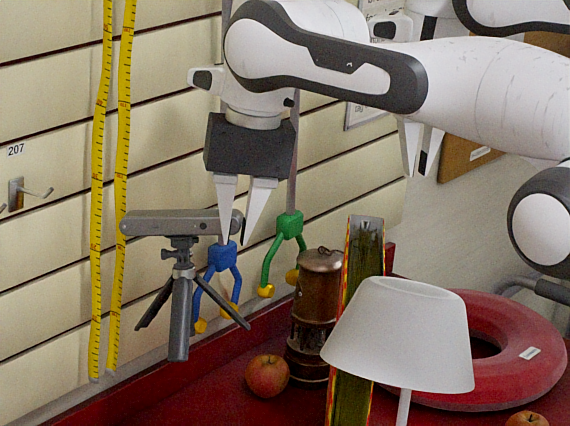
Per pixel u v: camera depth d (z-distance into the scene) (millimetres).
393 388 2109
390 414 2094
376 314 1639
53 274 1772
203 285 1717
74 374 1867
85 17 1669
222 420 2034
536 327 2256
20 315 1738
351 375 1833
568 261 1228
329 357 1665
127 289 1906
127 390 1990
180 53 1843
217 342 2150
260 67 1430
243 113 1594
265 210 2136
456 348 1644
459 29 1719
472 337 2357
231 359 2200
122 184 1760
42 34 1618
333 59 1381
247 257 2135
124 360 1952
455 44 1352
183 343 1664
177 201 1939
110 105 1757
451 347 1638
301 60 1403
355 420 1864
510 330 2264
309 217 2253
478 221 2871
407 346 1618
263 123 1594
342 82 1380
